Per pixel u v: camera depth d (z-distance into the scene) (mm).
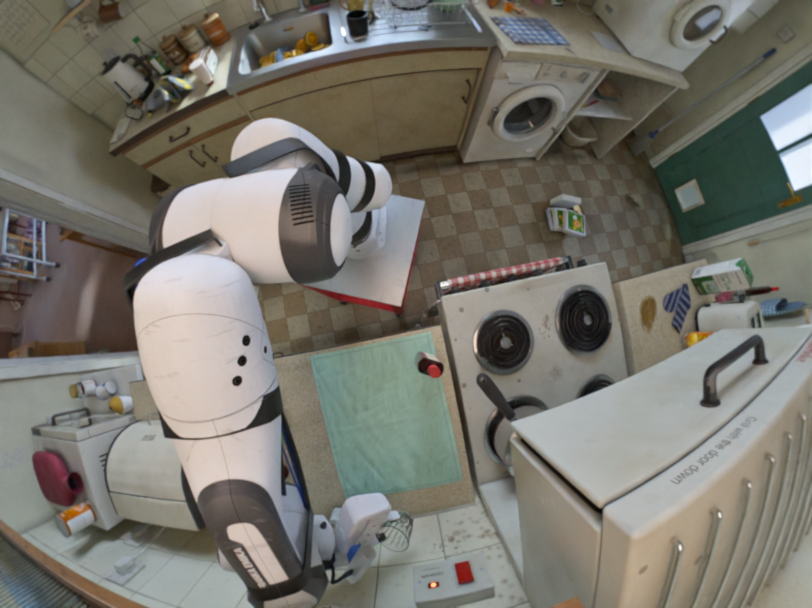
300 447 587
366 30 707
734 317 459
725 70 685
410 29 725
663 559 85
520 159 1622
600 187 1606
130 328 1525
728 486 89
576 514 153
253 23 723
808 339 134
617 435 194
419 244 1563
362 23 669
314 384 602
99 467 432
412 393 598
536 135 1283
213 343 139
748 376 159
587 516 141
